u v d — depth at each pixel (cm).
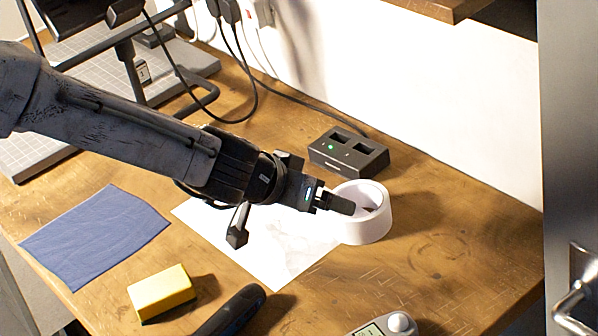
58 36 138.5
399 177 144.8
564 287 105.1
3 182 165.7
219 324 119.9
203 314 127.2
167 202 151.0
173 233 143.7
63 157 167.0
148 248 141.8
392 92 148.8
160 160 98.2
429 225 133.9
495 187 138.7
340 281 127.6
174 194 152.5
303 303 125.3
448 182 141.4
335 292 125.9
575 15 83.7
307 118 164.4
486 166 138.0
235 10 169.2
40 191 160.9
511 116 127.7
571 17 84.3
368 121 159.2
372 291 124.7
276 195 113.9
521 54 120.0
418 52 137.9
